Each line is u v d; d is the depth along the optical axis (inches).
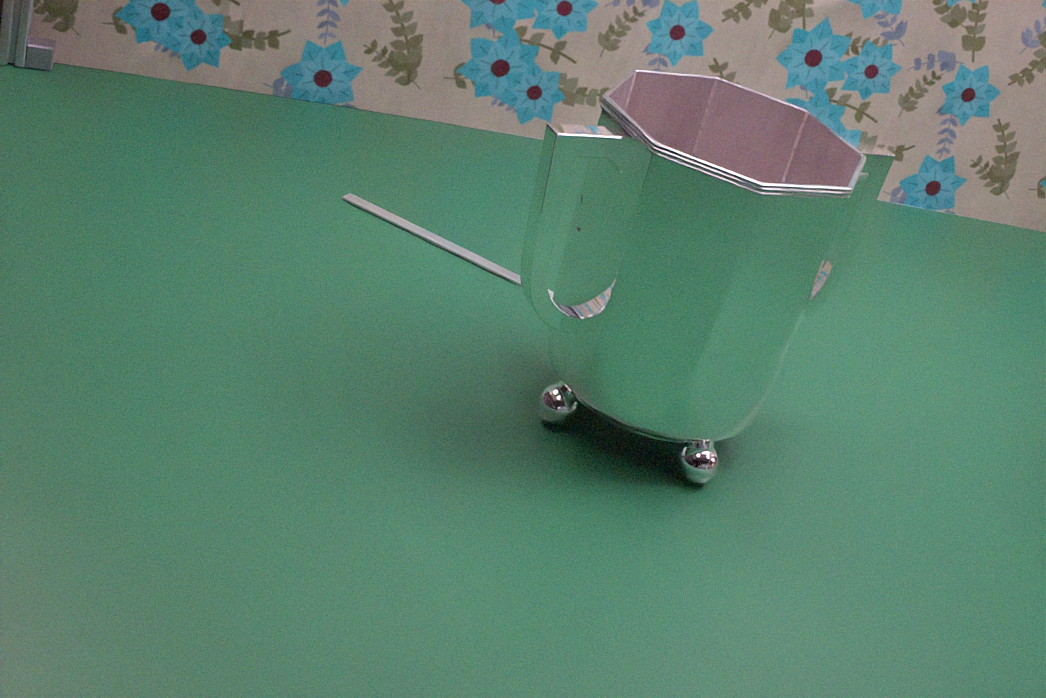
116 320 48.82
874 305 63.97
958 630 45.46
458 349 52.52
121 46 65.19
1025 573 49.07
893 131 72.90
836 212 44.73
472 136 68.80
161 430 44.41
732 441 51.73
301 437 45.87
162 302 50.44
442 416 48.73
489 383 51.12
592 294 46.97
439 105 68.90
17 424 42.89
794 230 44.44
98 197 55.56
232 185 58.96
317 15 65.85
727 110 50.35
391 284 55.27
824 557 47.13
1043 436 57.67
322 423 46.77
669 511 47.27
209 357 48.33
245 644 37.71
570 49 68.40
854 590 45.99
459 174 64.90
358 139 65.52
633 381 46.92
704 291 44.88
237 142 62.40
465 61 67.98
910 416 56.36
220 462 43.82
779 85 70.79
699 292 44.95
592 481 47.66
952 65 71.49
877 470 52.42
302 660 37.74
